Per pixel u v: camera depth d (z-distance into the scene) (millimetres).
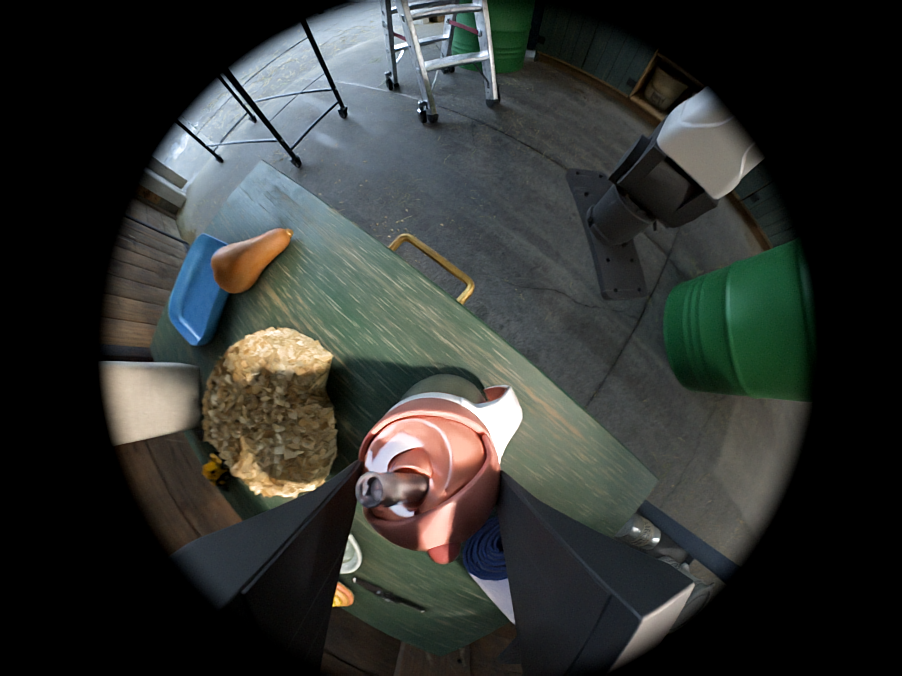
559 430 213
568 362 761
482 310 781
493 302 783
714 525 656
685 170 83
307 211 239
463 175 832
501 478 85
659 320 767
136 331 302
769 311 300
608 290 213
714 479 689
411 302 226
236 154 918
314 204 240
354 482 72
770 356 309
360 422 217
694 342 602
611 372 755
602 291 219
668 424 729
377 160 851
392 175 839
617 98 883
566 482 207
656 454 720
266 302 230
